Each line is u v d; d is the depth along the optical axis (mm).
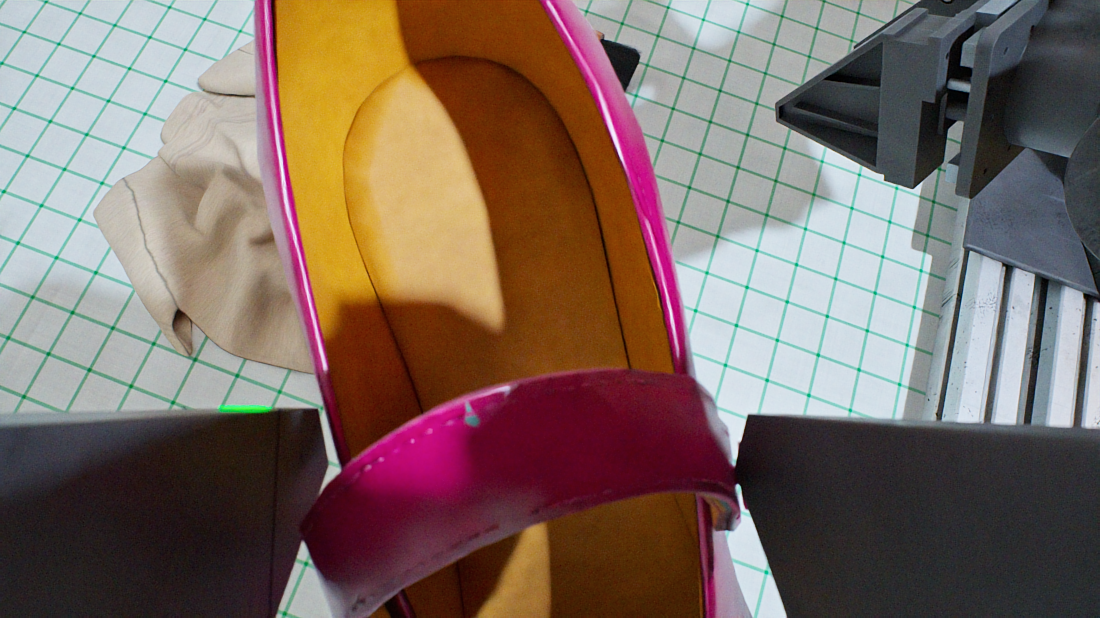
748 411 461
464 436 65
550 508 68
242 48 512
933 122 285
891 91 280
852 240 504
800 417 79
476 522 67
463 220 143
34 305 449
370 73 134
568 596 163
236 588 69
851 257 500
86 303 452
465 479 65
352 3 118
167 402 437
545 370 152
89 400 434
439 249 144
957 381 440
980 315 449
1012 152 297
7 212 466
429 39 133
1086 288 455
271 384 445
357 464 68
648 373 75
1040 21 259
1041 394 445
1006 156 295
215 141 475
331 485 71
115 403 434
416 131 139
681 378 79
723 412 460
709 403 86
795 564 80
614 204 139
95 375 438
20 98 492
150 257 443
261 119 96
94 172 479
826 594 72
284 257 101
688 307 480
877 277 497
